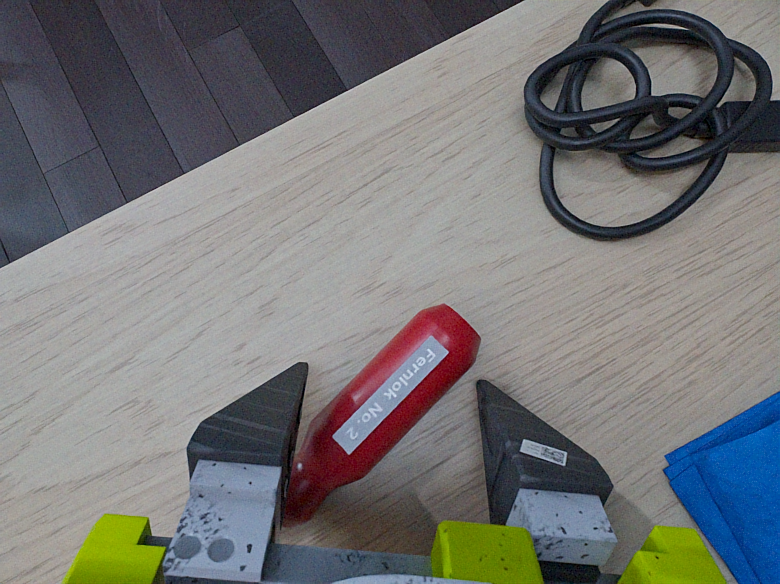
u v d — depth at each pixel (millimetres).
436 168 230
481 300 217
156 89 1078
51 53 1102
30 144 1056
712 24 222
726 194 225
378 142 233
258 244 224
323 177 230
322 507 200
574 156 230
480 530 122
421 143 233
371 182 229
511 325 214
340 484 183
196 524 125
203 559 118
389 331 214
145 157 1045
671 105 224
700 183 213
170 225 226
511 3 1107
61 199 1028
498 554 117
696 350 210
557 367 210
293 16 1111
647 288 216
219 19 1113
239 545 122
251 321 216
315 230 225
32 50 1105
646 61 240
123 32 1110
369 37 1096
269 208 227
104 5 1126
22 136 1061
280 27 1106
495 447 166
